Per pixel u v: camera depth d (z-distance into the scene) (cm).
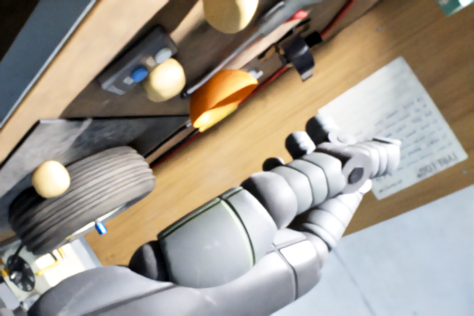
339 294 91.0
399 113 70.6
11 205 50.5
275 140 84.9
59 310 8.6
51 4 21.8
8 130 28.9
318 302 94.7
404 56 67.2
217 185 96.5
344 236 83.8
